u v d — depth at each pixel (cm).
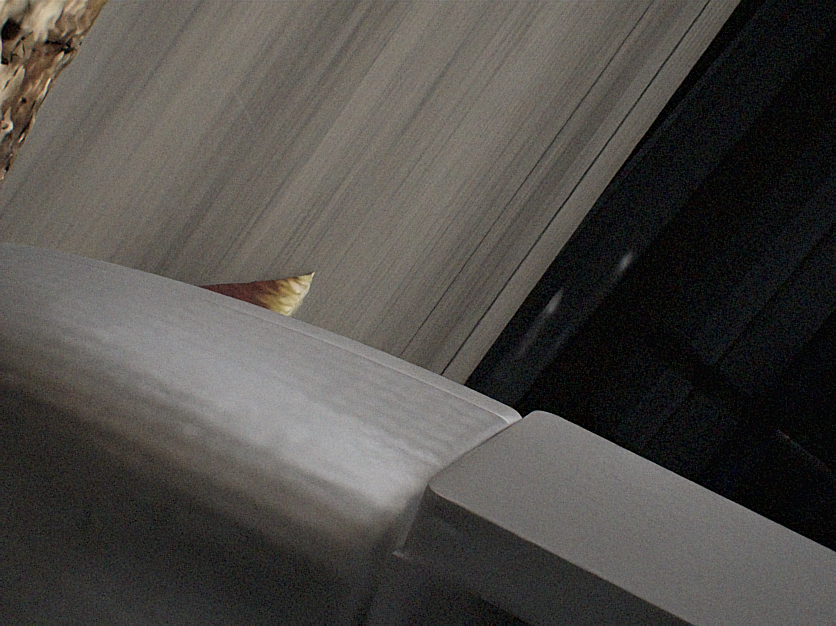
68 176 31.6
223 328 9.5
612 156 54.3
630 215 204.5
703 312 242.0
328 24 35.6
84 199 32.5
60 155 31.0
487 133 45.5
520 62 44.3
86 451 8.8
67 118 30.5
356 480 8.6
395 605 8.4
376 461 8.8
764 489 419.6
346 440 8.9
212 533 8.6
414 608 8.4
